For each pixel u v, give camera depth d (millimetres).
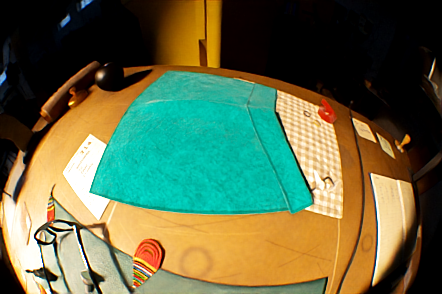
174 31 456
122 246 116
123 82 317
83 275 68
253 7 415
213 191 159
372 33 781
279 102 260
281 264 111
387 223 97
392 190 131
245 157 184
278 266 110
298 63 2251
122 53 2530
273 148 190
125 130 210
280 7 1419
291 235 129
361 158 182
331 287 77
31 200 107
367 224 116
